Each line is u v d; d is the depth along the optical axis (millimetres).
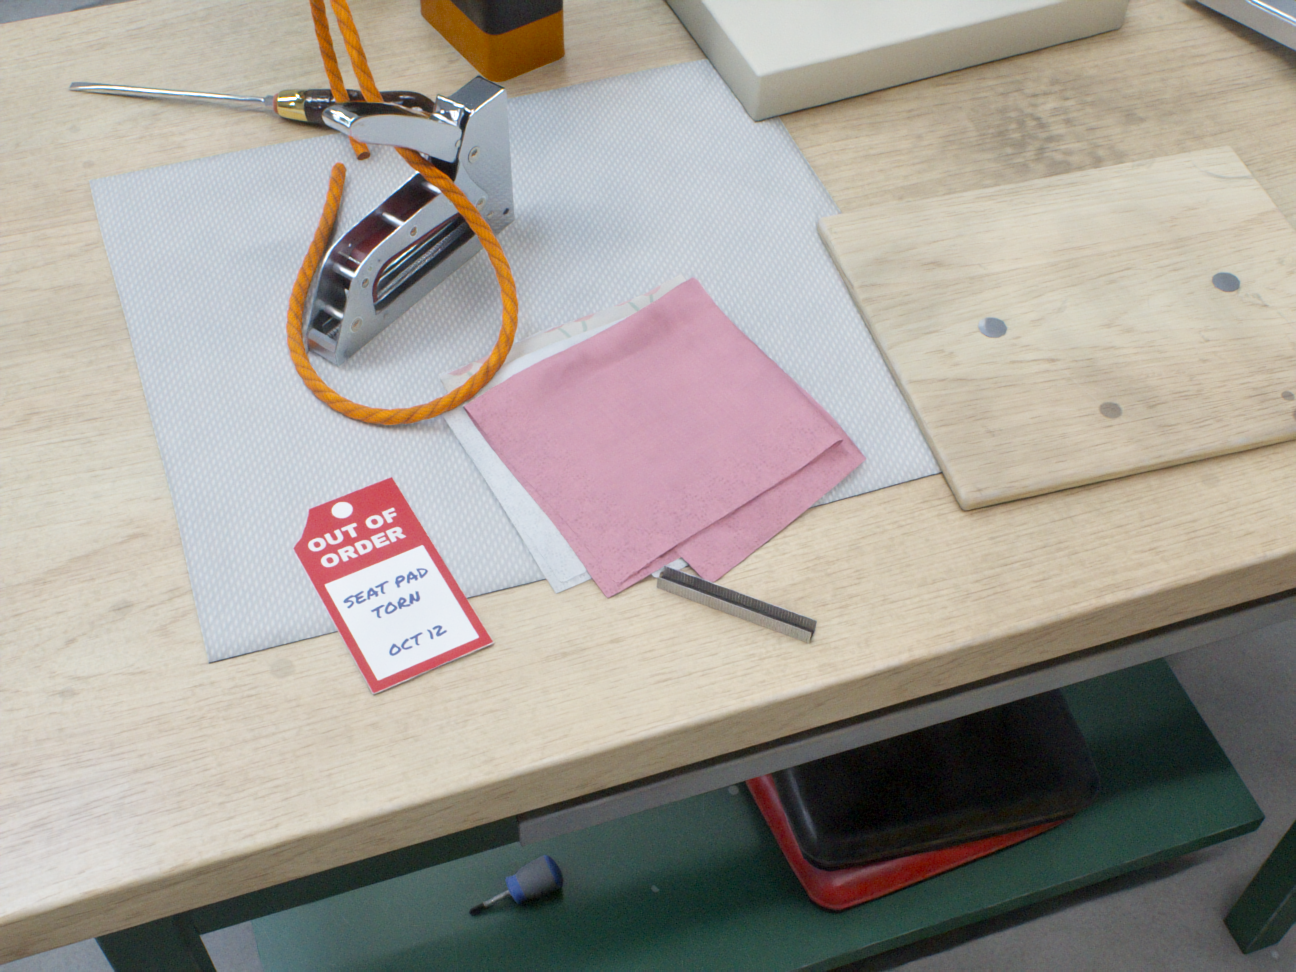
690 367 976
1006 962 1756
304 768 835
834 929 1566
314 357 998
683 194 1091
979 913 1589
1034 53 1190
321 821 818
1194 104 1161
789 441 946
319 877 965
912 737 1552
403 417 956
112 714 850
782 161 1113
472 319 1020
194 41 1174
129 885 797
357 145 1095
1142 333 1011
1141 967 1756
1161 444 958
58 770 831
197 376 987
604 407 957
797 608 900
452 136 972
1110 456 952
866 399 989
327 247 1054
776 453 943
